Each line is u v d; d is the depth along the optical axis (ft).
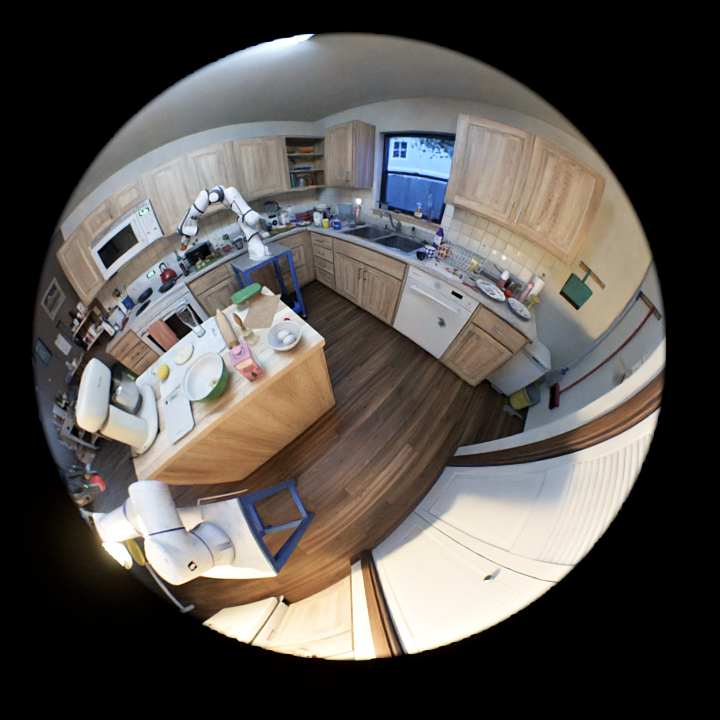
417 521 2.277
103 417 0.495
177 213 2.631
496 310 2.765
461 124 1.085
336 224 4.994
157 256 3.322
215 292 4.711
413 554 1.412
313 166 5.182
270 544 2.135
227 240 4.470
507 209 1.905
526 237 1.974
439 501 2.392
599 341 1.398
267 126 2.594
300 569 1.749
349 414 4.417
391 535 2.362
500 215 2.111
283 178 4.271
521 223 1.857
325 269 6.640
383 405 4.564
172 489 2.376
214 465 1.918
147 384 1.521
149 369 1.767
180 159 1.441
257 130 2.542
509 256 3.059
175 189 2.054
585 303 1.676
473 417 4.176
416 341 5.374
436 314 4.183
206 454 1.642
